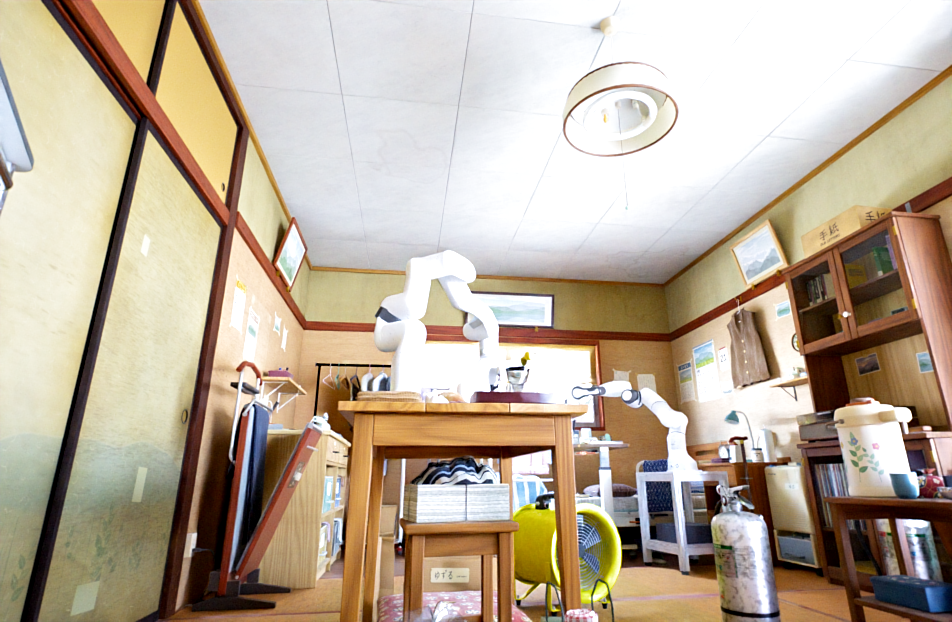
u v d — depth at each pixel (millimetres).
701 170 3468
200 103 2358
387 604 1627
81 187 1601
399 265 4952
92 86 1634
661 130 2284
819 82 2703
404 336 1676
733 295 4313
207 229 2497
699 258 4801
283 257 3721
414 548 1209
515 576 2434
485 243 4510
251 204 3115
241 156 2866
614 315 5306
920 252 2532
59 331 1527
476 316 2118
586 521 2409
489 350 2124
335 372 4709
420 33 2385
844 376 3129
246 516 2522
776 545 3262
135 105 1858
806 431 2905
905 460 1748
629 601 2397
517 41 2433
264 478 2873
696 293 4875
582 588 2254
